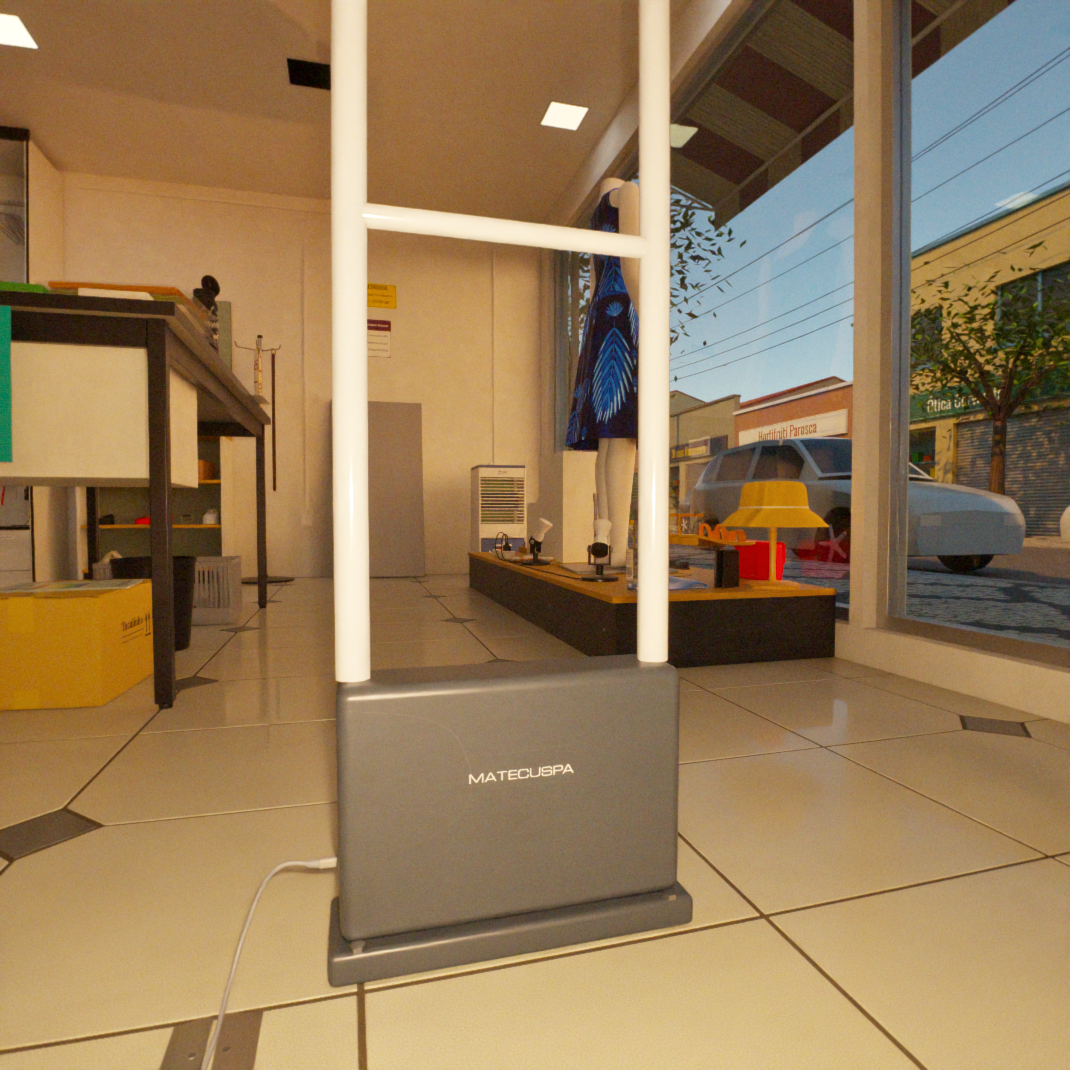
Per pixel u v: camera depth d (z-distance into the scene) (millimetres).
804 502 1848
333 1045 498
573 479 2948
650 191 649
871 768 1054
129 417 1363
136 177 4036
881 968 582
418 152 3795
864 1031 510
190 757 1103
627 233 2247
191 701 1440
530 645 2078
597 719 623
